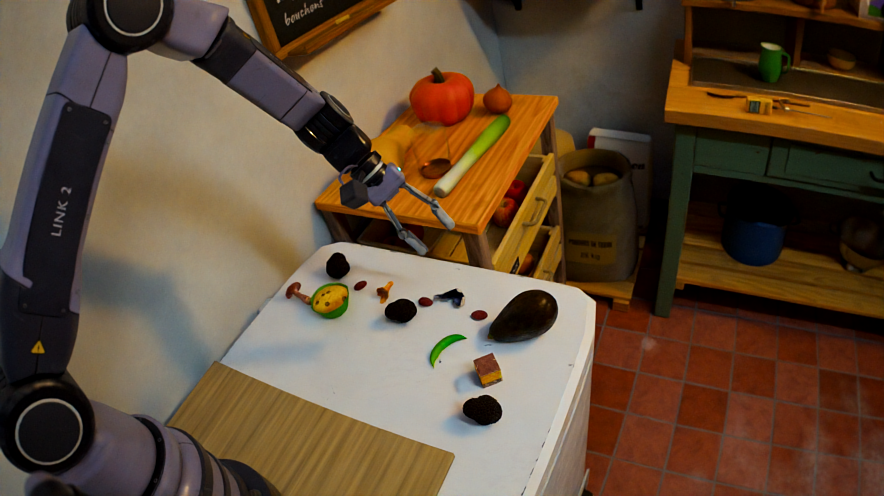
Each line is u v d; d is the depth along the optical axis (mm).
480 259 954
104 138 324
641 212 1855
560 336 697
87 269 639
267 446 646
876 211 1430
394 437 620
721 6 1109
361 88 1165
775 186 1636
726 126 1061
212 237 857
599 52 1661
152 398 772
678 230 1382
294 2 892
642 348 1594
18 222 283
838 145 917
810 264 1419
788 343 1423
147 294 746
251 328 858
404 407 667
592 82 1762
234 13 795
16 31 464
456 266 860
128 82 647
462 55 1588
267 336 833
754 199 1441
